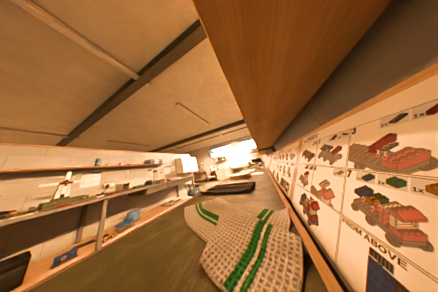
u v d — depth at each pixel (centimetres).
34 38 103.3
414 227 7.6
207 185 485.7
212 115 317.6
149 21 105.3
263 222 22.6
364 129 13.4
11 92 150.2
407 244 7.8
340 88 21.0
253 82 17.4
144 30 111.1
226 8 8.6
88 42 110.5
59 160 146.8
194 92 211.5
